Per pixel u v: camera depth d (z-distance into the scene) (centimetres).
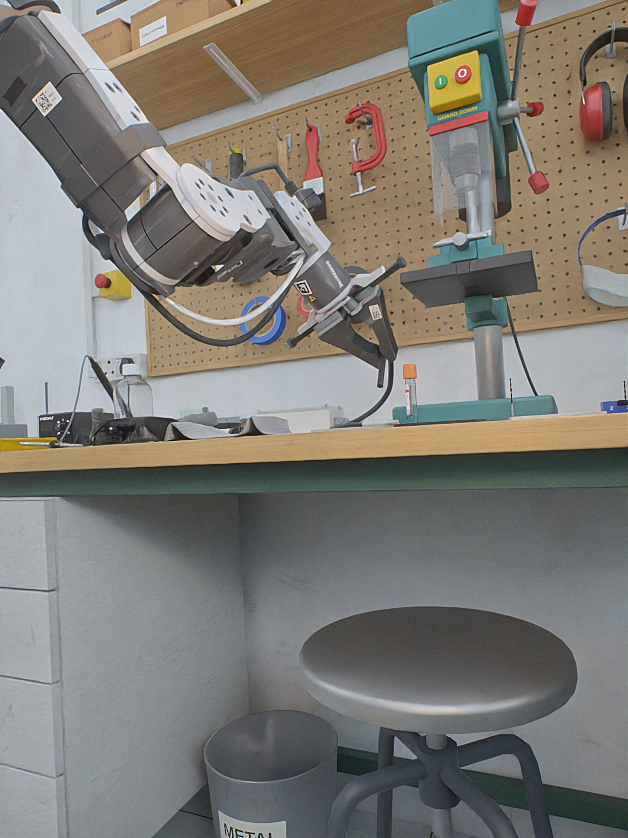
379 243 125.0
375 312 63.9
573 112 109.0
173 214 39.5
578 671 109.8
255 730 116.1
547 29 111.0
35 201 171.3
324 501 131.9
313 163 126.8
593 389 108.8
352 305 63.1
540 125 111.4
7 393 169.7
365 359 68.1
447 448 54.4
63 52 36.3
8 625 84.7
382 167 124.7
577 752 109.8
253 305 132.8
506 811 114.0
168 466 74.9
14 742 84.1
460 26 76.1
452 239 77.6
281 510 136.5
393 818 123.4
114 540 93.4
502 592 115.6
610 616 107.5
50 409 168.4
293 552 135.2
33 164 171.7
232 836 95.3
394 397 125.0
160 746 100.4
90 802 85.6
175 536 107.9
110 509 93.0
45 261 169.5
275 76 131.6
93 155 37.5
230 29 115.9
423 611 76.7
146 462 69.4
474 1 75.3
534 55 111.9
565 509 110.8
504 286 81.2
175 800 103.2
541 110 91.9
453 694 51.9
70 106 36.5
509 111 82.1
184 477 73.8
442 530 120.6
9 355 175.8
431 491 121.6
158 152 39.0
